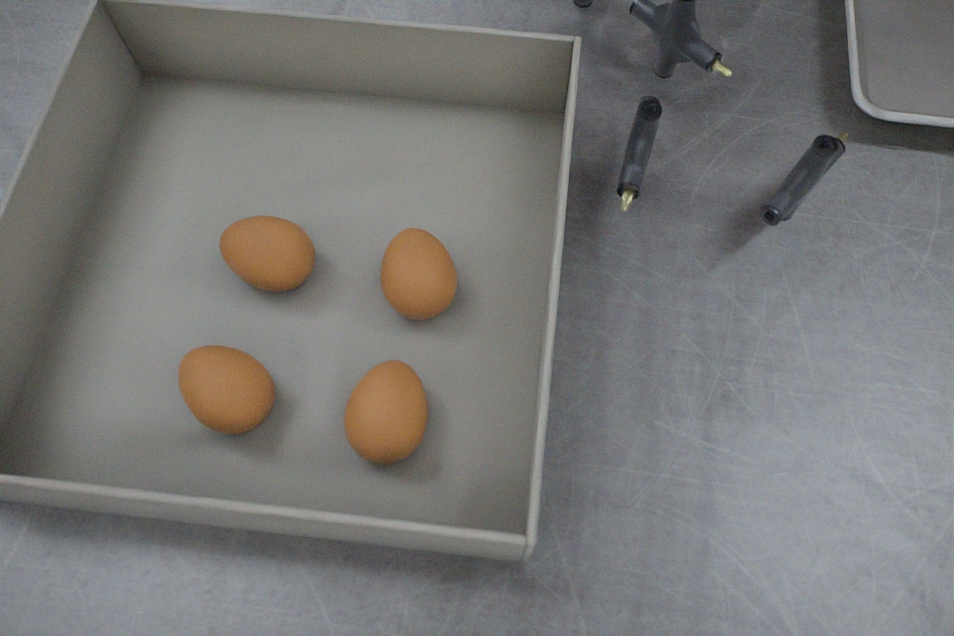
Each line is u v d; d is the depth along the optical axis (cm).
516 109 51.0
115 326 44.5
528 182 48.7
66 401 42.6
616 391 43.4
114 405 42.5
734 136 50.7
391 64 48.5
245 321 44.6
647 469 41.6
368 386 38.9
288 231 42.7
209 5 45.9
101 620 38.4
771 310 45.5
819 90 52.3
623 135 50.7
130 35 48.8
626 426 42.6
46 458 41.3
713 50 48.3
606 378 43.7
